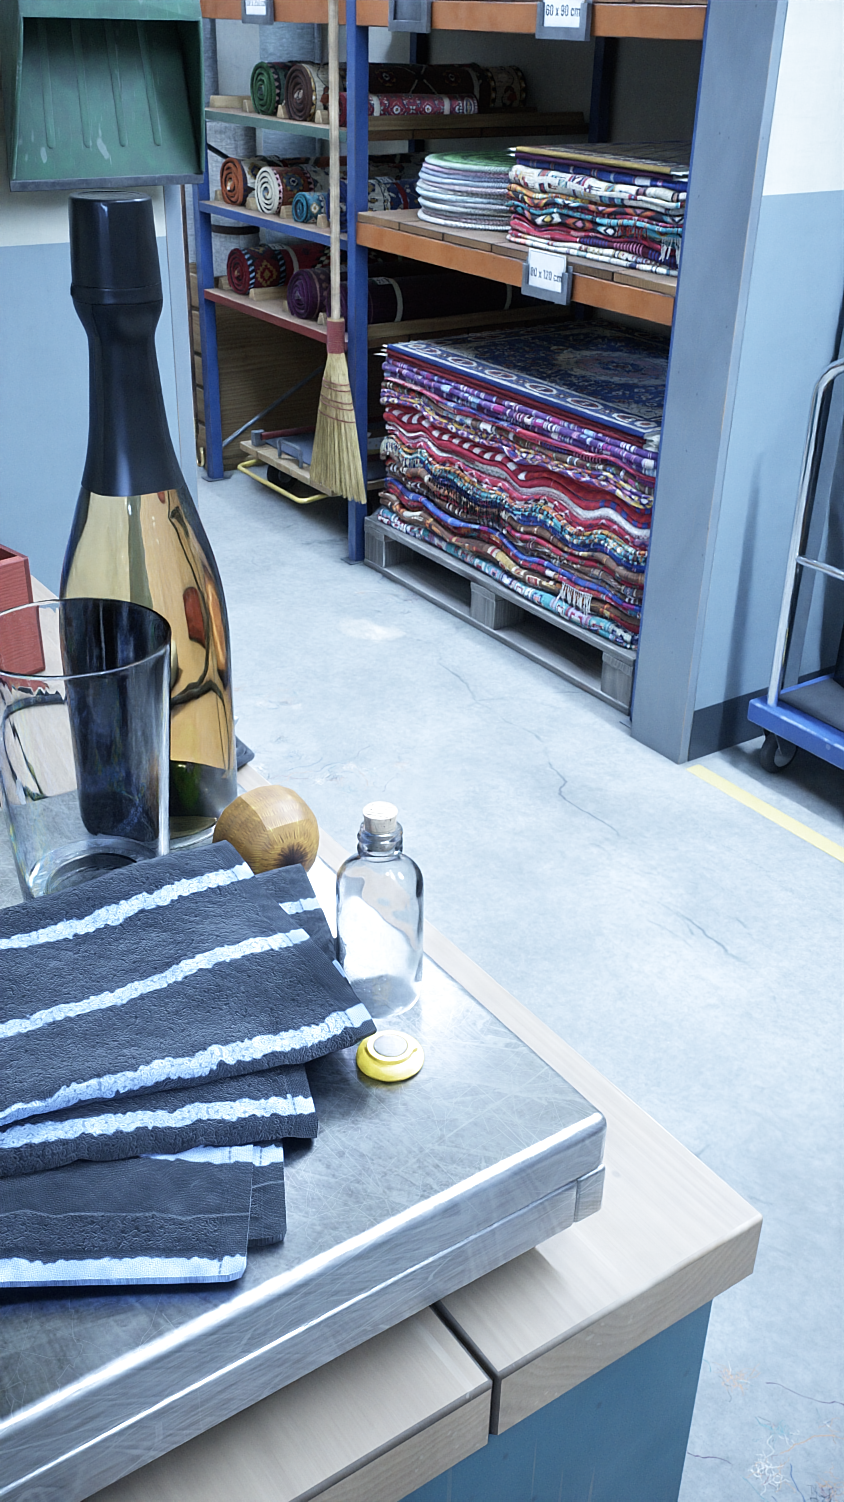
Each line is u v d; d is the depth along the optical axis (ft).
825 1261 5.618
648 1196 2.101
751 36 7.335
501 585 10.912
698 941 7.535
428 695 10.165
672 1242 2.023
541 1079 1.940
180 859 2.142
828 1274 5.561
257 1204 1.708
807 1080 6.570
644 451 9.240
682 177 8.536
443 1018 2.052
